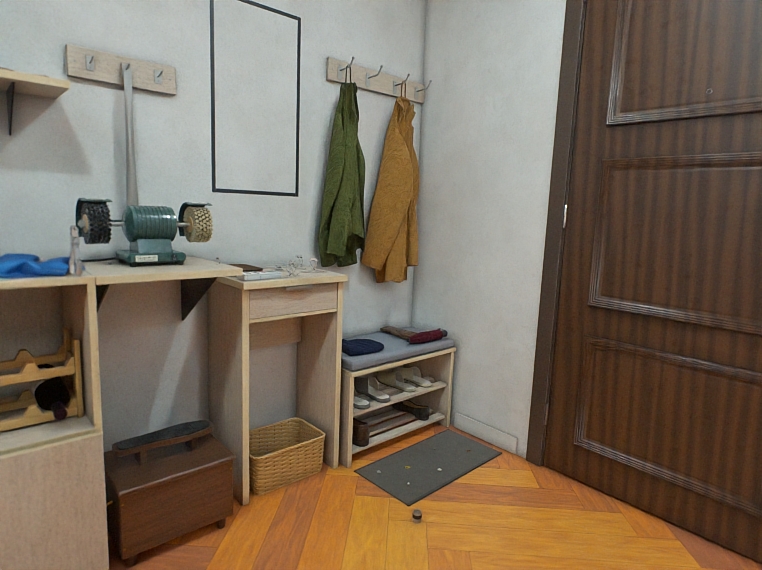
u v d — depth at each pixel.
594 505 1.846
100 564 1.339
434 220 2.485
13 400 1.457
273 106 1.951
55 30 1.450
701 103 1.589
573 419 1.998
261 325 2.003
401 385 2.343
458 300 2.404
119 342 1.685
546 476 2.038
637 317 1.785
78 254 1.237
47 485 1.227
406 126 2.287
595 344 1.897
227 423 1.808
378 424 2.330
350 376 1.979
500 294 2.219
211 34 1.750
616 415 1.862
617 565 1.531
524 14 2.036
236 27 1.809
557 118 1.945
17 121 1.419
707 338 1.624
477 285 2.312
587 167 1.884
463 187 2.334
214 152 1.815
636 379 1.799
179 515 1.505
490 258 2.246
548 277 2.021
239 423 1.731
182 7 1.675
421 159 2.523
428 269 2.540
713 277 1.596
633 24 1.723
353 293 2.362
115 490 1.384
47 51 1.444
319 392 2.066
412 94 2.421
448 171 2.396
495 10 2.137
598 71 1.828
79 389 1.348
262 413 2.109
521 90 2.070
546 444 2.098
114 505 1.432
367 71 2.217
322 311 1.884
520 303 2.145
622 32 1.746
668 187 1.676
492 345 2.271
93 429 1.301
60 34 1.459
